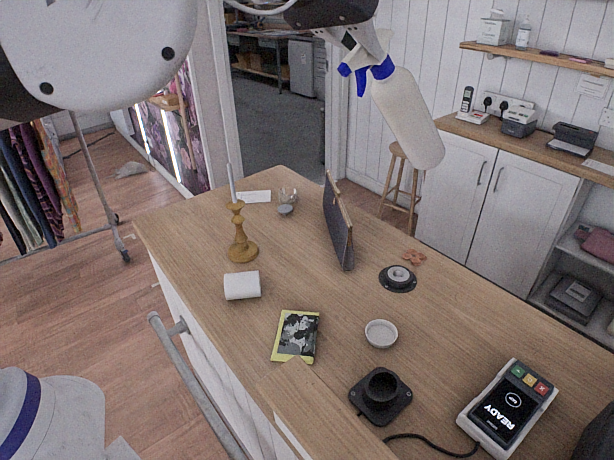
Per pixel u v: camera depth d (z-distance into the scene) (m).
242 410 0.934
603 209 1.698
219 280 0.888
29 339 1.808
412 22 2.170
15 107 0.148
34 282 2.192
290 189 1.262
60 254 2.437
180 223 1.102
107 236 2.610
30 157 1.798
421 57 2.225
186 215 1.139
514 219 1.761
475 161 1.817
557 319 1.827
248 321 0.779
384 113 0.512
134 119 3.610
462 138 1.827
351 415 0.457
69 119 4.311
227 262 0.944
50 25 0.130
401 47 2.310
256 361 0.694
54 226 2.061
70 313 1.975
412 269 0.905
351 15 0.347
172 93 2.233
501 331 0.732
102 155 3.925
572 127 1.540
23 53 0.131
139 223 1.108
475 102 2.063
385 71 0.459
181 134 2.544
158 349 1.778
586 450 0.449
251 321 0.778
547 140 1.675
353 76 2.748
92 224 2.751
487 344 0.707
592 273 1.855
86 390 0.592
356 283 0.869
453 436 0.558
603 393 0.594
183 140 2.558
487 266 1.999
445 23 2.008
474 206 1.926
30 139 1.838
